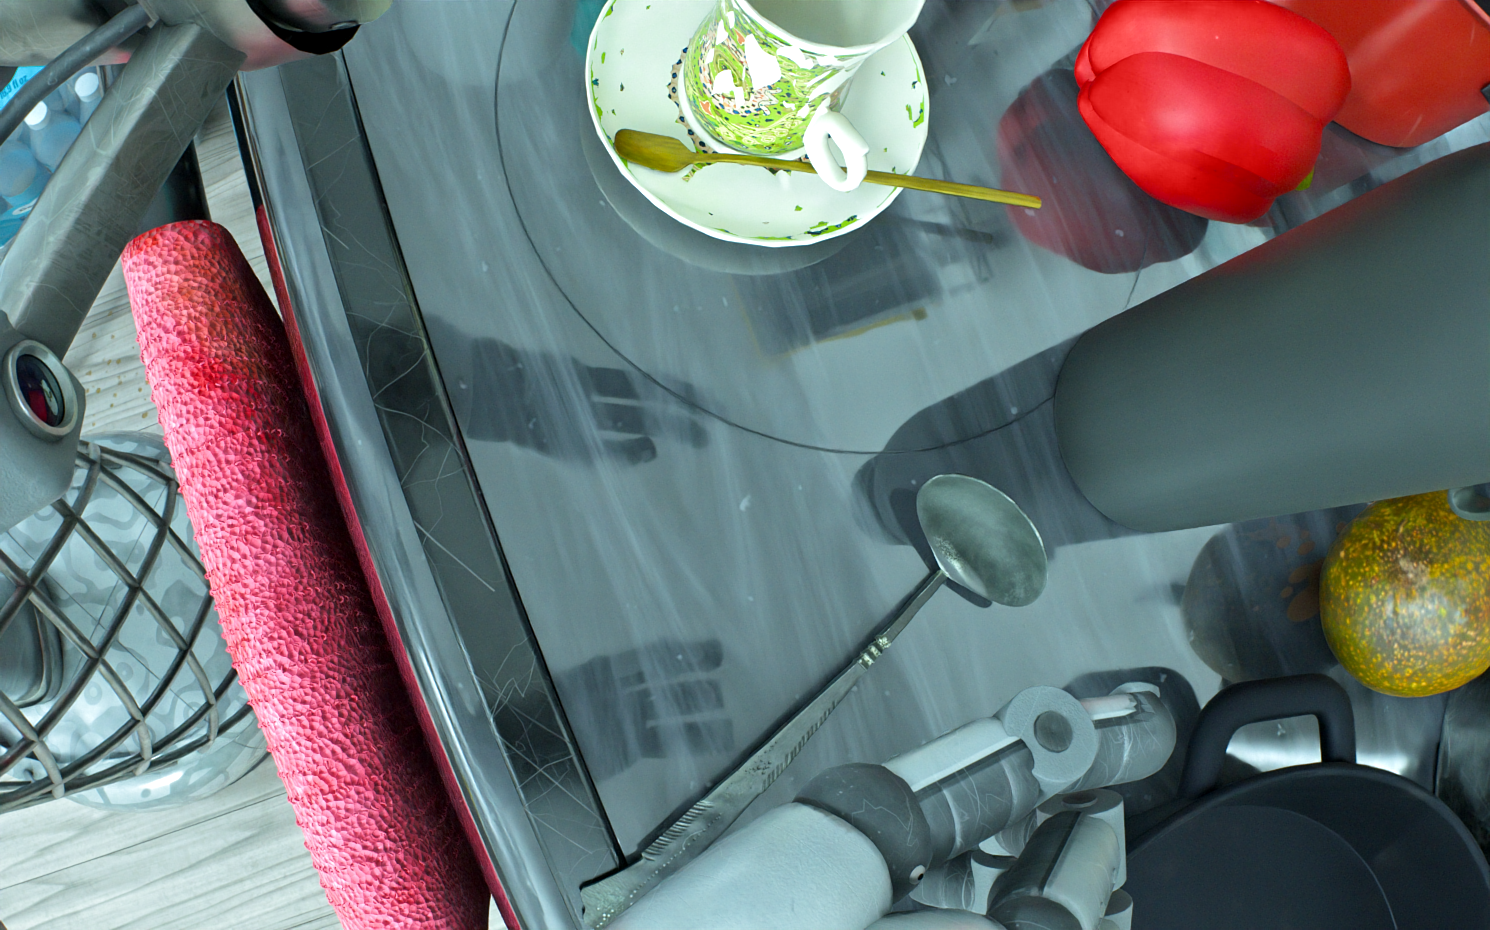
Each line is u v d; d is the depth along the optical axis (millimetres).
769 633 303
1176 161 312
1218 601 340
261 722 327
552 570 292
